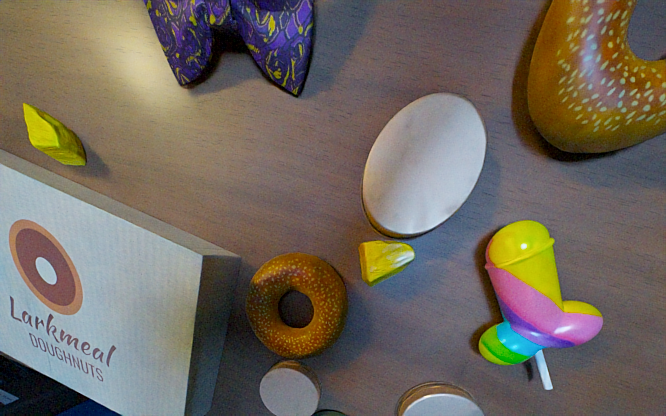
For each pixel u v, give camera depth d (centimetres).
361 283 20.1
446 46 13.3
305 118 16.4
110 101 19.4
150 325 20.3
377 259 16.8
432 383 22.1
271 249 21.0
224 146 18.5
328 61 14.8
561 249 15.6
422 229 15.6
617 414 19.0
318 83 15.4
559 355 18.3
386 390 24.0
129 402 26.4
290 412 26.2
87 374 26.3
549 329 15.1
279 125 16.9
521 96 13.3
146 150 20.3
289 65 14.6
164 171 20.6
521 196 15.0
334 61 14.7
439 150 13.7
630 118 10.8
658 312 15.6
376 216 16.0
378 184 15.2
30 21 18.5
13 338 27.4
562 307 14.8
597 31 10.0
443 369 21.4
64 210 17.5
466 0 12.4
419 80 14.1
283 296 22.6
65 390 170.2
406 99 14.6
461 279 17.9
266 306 20.3
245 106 17.0
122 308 20.3
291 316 23.3
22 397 150.8
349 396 25.6
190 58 15.5
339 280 18.4
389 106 14.9
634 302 15.7
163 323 19.7
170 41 15.2
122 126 20.0
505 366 19.8
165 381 23.0
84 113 20.4
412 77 14.1
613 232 14.6
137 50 17.3
